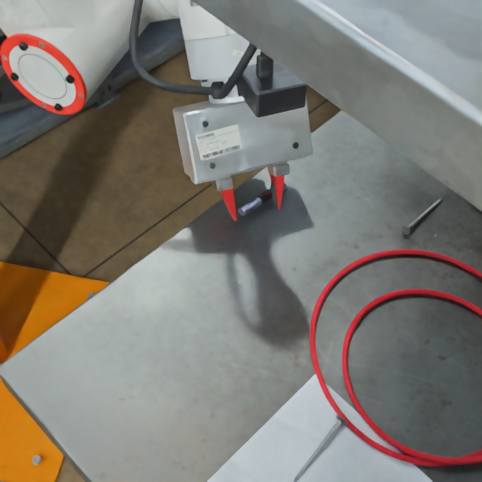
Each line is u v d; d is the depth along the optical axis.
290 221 0.671
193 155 0.600
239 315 0.608
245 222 0.665
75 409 0.548
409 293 0.630
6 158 1.823
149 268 0.628
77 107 0.568
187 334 0.593
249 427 0.552
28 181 1.787
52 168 1.817
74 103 0.565
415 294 0.635
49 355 0.572
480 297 0.639
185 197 1.799
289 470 0.535
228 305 0.613
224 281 0.626
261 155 0.621
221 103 0.601
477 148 0.122
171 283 0.621
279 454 0.541
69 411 0.547
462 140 0.123
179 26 2.074
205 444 0.541
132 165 1.845
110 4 0.566
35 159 1.829
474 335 0.616
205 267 0.633
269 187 0.692
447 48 0.127
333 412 0.564
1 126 1.793
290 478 0.531
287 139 0.625
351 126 0.750
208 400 0.562
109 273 1.652
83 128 1.905
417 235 0.674
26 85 0.573
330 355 0.593
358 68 0.132
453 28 0.131
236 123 0.604
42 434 1.411
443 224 0.684
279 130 0.619
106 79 1.896
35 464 1.371
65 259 1.664
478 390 0.586
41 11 0.523
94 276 1.644
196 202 1.793
